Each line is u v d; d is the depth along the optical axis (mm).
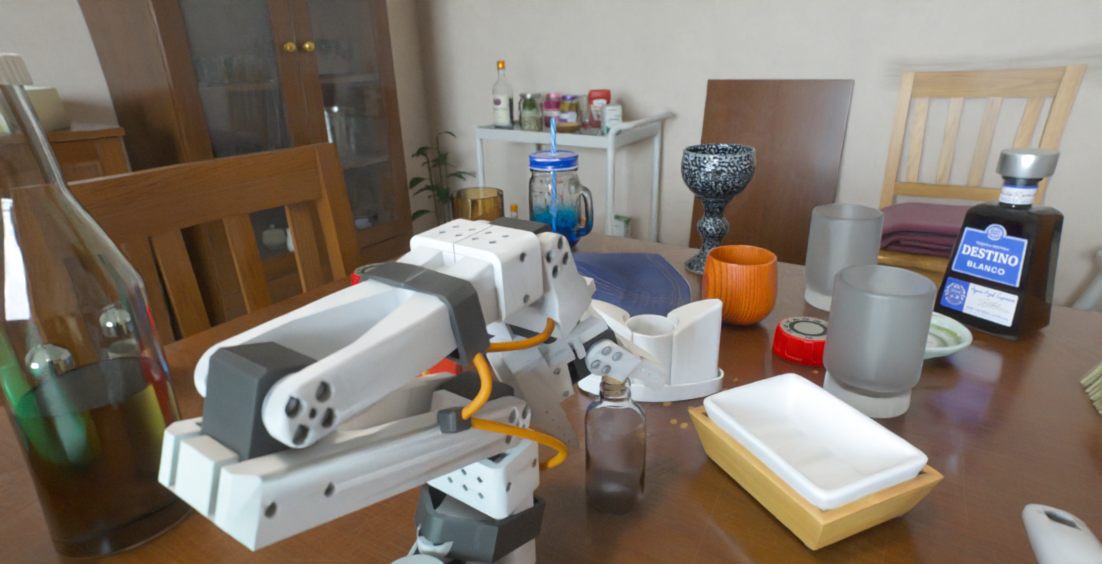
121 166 1690
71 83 1972
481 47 2905
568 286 303
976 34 1889
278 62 2074
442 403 279
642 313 691
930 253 1707
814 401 450
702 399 531
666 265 832
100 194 703
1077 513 408
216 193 812
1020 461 450
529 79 2809
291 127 2148
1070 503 415
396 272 255
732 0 2233
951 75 1913
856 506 358
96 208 702
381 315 252
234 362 197
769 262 629
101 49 1970
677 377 522
